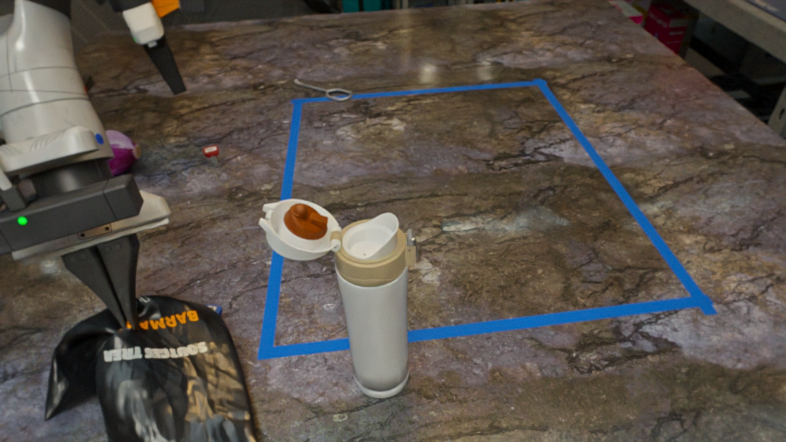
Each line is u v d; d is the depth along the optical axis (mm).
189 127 922
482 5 1347
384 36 1210
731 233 663
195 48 1199
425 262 645
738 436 463
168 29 1302
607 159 799
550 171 780
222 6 3969
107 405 447
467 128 883
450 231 686
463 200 735
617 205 714
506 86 995
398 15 1313
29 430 492
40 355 558
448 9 1333
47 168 421
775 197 715
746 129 849
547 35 1180
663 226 678
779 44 991
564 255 645
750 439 460
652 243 655
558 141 842
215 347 512
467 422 484
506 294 600
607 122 882
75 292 627
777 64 1734
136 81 1076
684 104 919
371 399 505
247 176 800
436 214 714
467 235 679
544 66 1057
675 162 786
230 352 513
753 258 628
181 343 503
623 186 746
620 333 553
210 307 594
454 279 621
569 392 503
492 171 786
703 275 611
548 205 720
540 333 557
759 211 694
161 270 651
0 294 629
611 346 541
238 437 462
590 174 771
